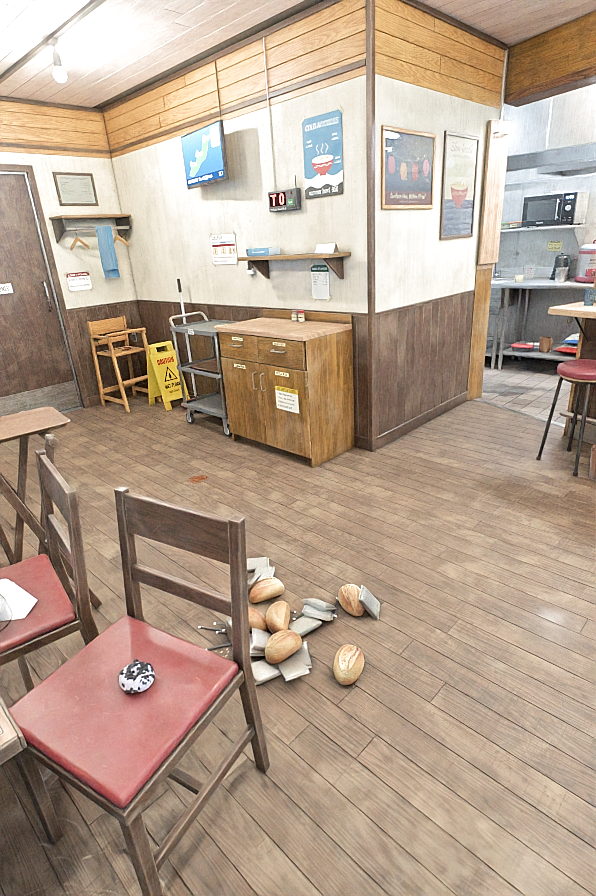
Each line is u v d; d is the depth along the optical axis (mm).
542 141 4131
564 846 1177
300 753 1430
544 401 4127
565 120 3977
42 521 1849
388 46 2602
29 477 3350
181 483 3122
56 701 1110
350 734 1475
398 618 1907
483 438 3484
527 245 5079
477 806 1270
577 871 1130
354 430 3443
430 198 3179
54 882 1174
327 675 1680
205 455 3513
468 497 2733
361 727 1494
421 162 3024
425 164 3057
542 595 1976
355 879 1142
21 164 3953
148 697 1105
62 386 4639
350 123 2726
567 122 3972
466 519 2527
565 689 1572
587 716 1481
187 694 1105
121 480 3216
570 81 3138
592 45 2989
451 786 1320
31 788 1162
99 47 2987
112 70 3379
